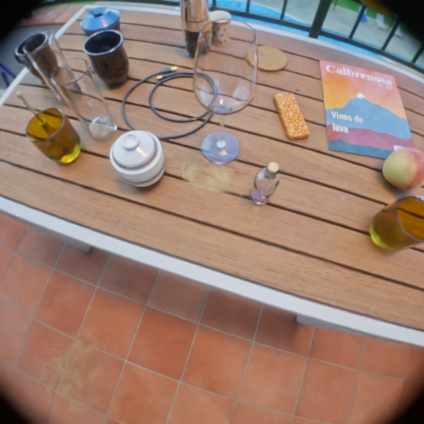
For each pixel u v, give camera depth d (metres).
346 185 0.448
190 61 0.558
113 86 0.531
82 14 0.648
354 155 0.471
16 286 1.077
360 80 0.541
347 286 0.385
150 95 0.513
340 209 0.431
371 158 0.469
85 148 0.474
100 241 0.411
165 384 0.953
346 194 0.441
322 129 0.491
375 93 0.528
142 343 1.007
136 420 0.901
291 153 0.470
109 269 1.112
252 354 0.995
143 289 1.083
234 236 0.414
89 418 0.896
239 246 0.408
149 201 0.435
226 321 1.040
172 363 0.981
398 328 0.362
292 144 0.484
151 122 0.494
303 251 0.406
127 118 0.498
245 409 0.920
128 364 0.977
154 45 0.581
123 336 1.015
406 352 0.980
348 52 0.585
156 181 0.448
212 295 1.076
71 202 0.434
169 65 0.562
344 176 0.454
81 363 0.973
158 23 0.615
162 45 0.580
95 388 0.940
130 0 0.733
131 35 0.598
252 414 0.913
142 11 0.643
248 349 1.002
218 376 0.965
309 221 0.423
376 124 0.495
